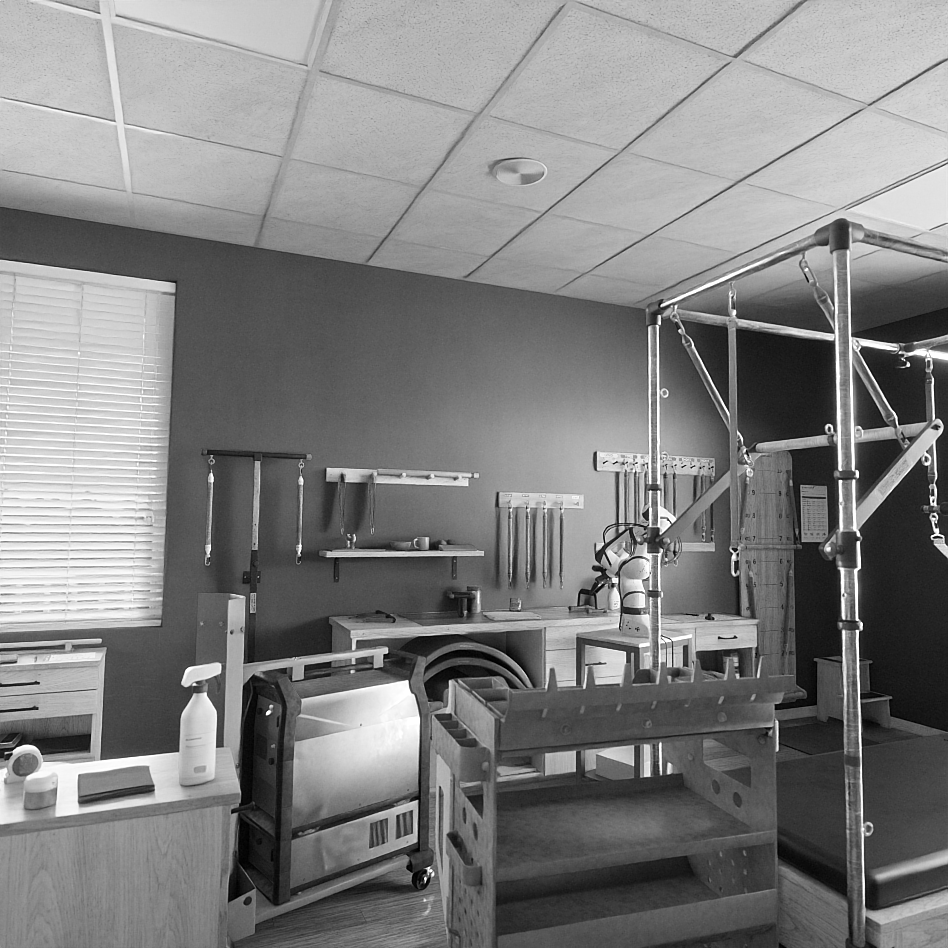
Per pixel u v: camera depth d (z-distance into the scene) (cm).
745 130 261.7
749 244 368.2
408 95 242.0
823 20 204.3
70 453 345.1
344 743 250.4
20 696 296.6
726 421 219.1
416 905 256.6
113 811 146.5
